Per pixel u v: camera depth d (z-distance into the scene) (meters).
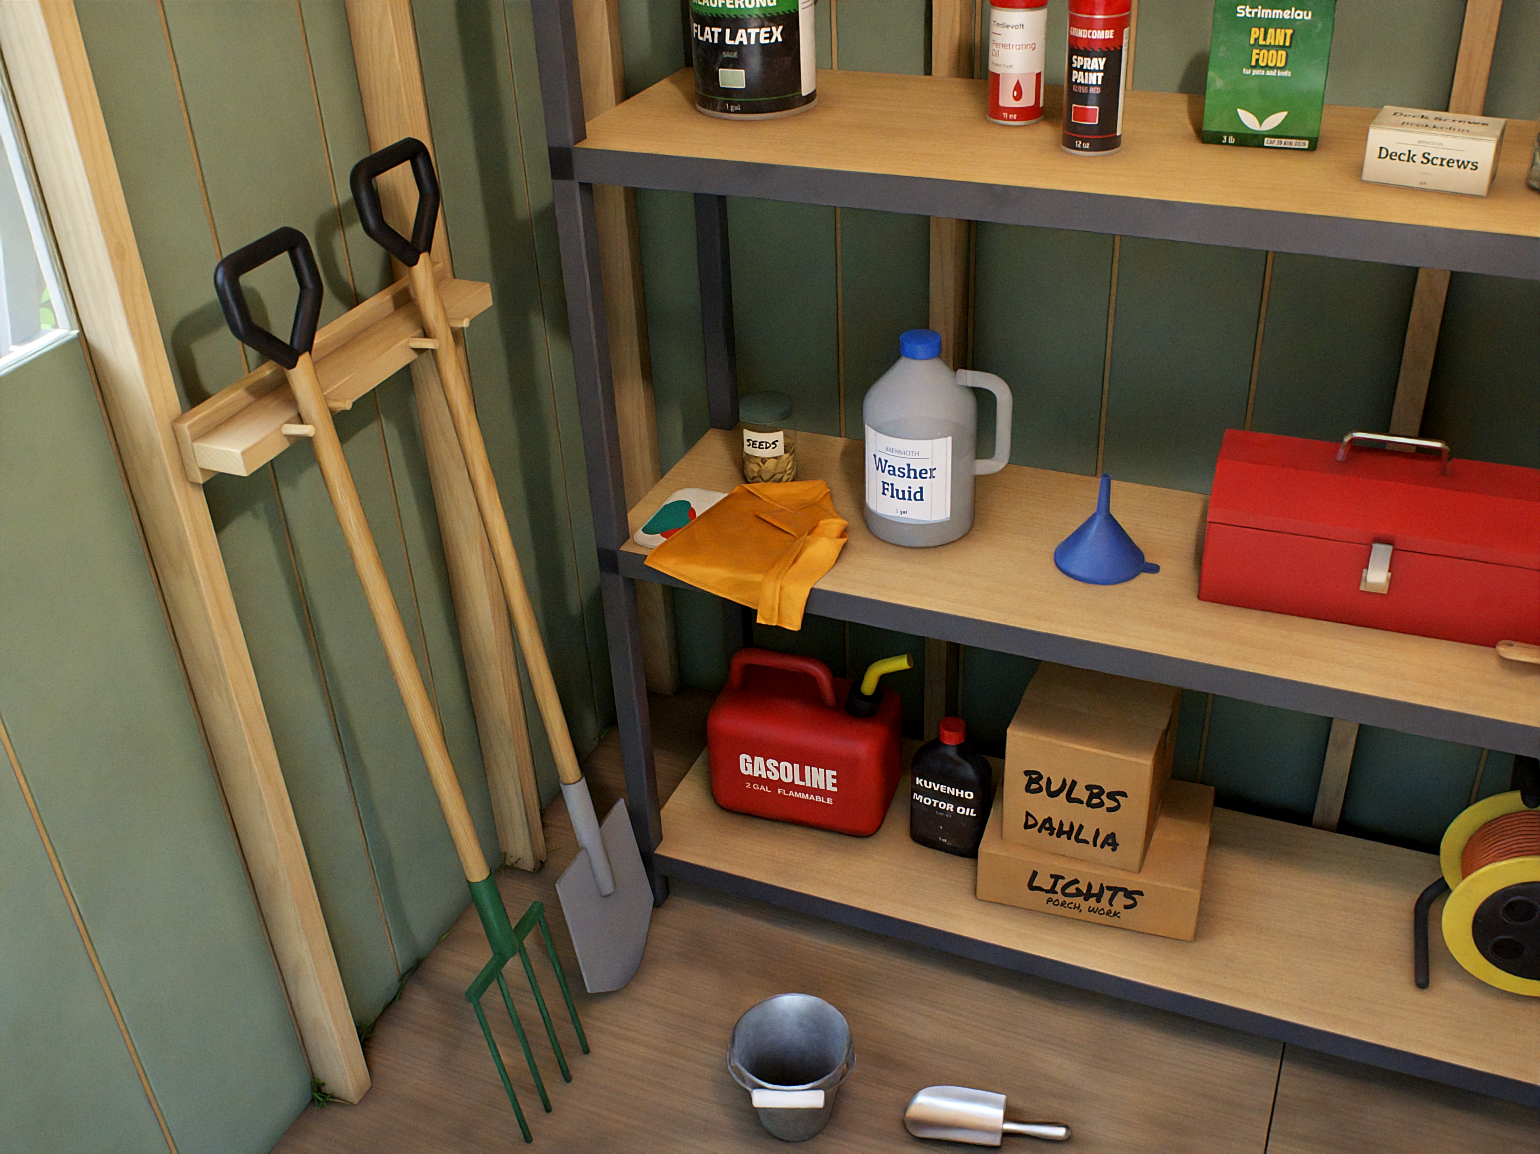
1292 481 1.768
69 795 1.564
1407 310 1.980
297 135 1.711
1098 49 1.552
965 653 2.558
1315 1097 2.008
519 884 2.420
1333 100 1.884
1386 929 2.099
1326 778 2.326
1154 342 2.143
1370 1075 2.033
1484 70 1.740
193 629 1.652
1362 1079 2.028
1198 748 2.470
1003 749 2.633
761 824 2.342
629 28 2.212
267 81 1.650
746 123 1.769
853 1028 2.145
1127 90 1.830
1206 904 2.157
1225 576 1.819
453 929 2.314
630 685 2.131
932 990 2.198
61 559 1.501
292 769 1.908
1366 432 1.759
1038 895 2.141
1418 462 1.776
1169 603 1.848
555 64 1.674
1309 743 2.381
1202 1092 2.024
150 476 1.548
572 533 2.494
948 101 1.816
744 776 2.294
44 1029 1.585
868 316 2.302
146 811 1.675
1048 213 1.540
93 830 1.605
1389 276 1.967
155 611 1.636
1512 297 1.918
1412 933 2.090
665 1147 1.987
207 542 1.602
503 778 2.349
